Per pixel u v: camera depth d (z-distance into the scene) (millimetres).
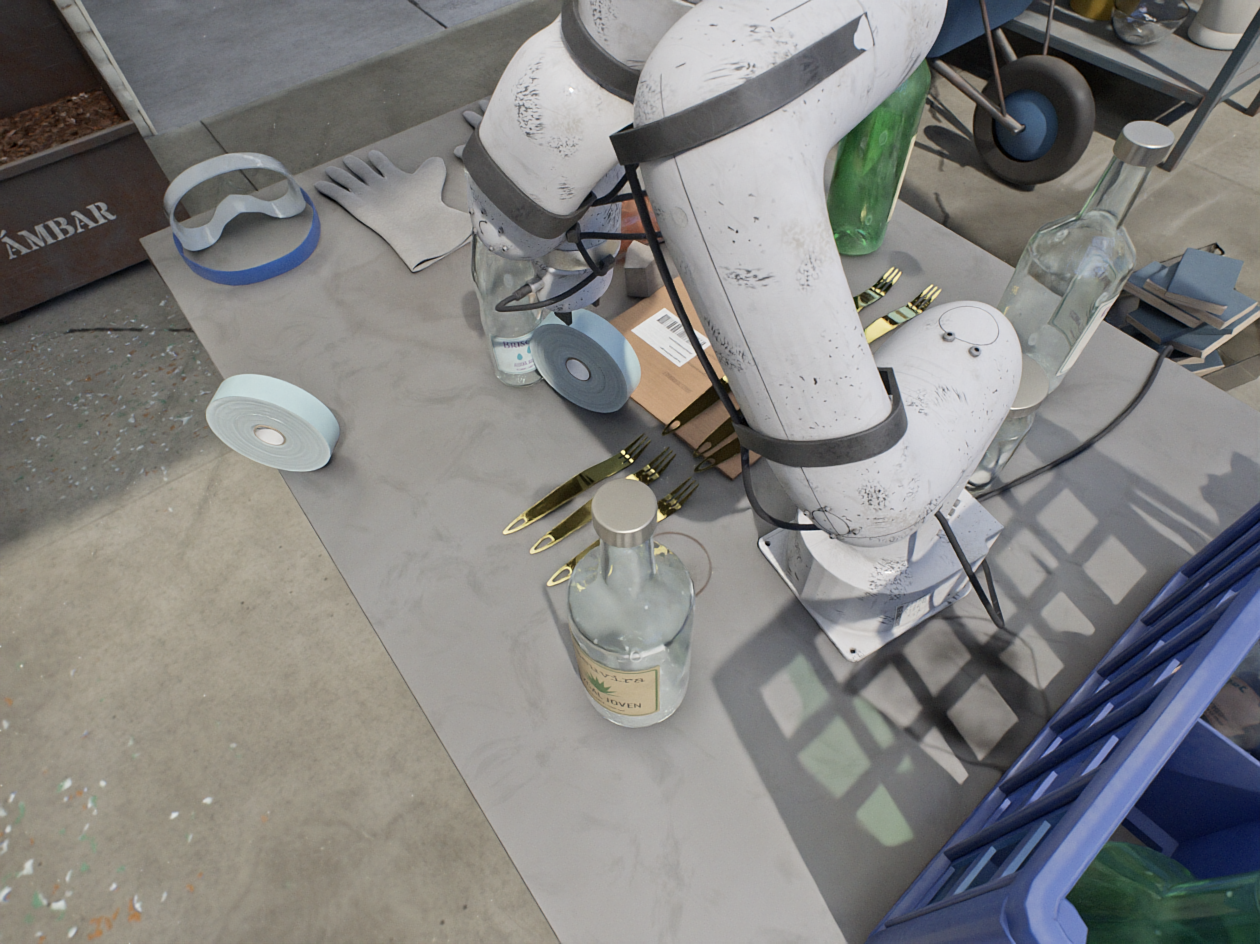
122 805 1376
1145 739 300
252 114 2734
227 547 1682
